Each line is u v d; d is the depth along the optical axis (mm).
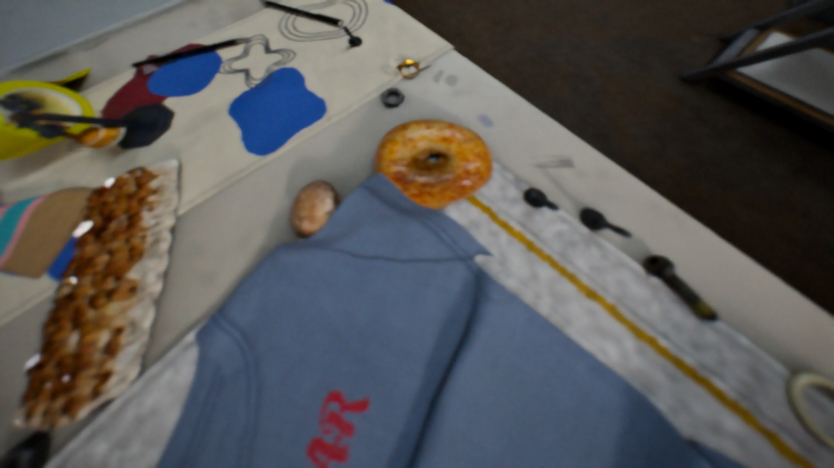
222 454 155
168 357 181
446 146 222
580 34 1304
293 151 259
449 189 204
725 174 925
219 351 178
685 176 929
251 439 158
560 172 233
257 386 169
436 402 156
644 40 1260
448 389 156
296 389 168
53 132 195
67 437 166
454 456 145
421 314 184
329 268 201
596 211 211
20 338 194
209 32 358
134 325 184
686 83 1124
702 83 1119
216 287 204
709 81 1123
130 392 173
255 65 321
